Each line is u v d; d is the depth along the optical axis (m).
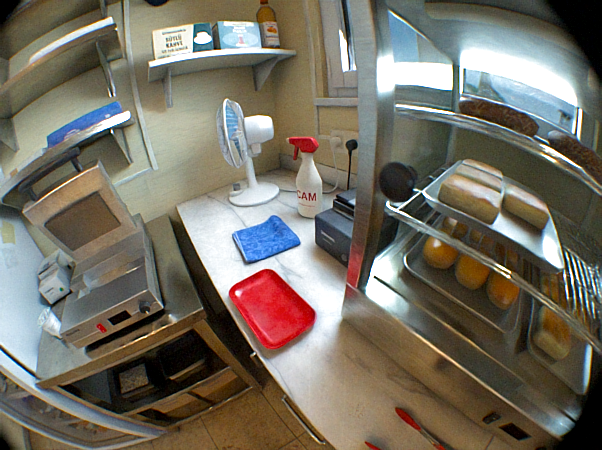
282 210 0.714
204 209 0.793
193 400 0.756
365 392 0.238
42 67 0.158
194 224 0.704
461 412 0.155
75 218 0.361
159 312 0.421
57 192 0.286
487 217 0.166
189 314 0.417
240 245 0.557
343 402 0.232
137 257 0.500
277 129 1.014
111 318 0.335
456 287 0.237
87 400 0.309
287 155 1.027
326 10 0.441
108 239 0.507
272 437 0.711
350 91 0.603
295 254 0.523
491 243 0.255
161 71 0.486
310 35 0.547
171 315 0.414
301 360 0.301
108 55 0.366
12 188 0.232
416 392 0.215
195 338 0.695
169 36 0.393
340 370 0.277
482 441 0.091
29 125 0.296
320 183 0.586
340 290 0.414
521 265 0.212
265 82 0.850
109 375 0.542
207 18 0.537
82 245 0.430
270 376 1.018
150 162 0.728
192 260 1.054
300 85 0.741
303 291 0.424
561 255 0.084
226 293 0.438
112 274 0.480
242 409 0.851
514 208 0.173
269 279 0.455
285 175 0.999
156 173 0.764
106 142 0.574
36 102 0.277
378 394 0.231
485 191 0.179
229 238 0.610
